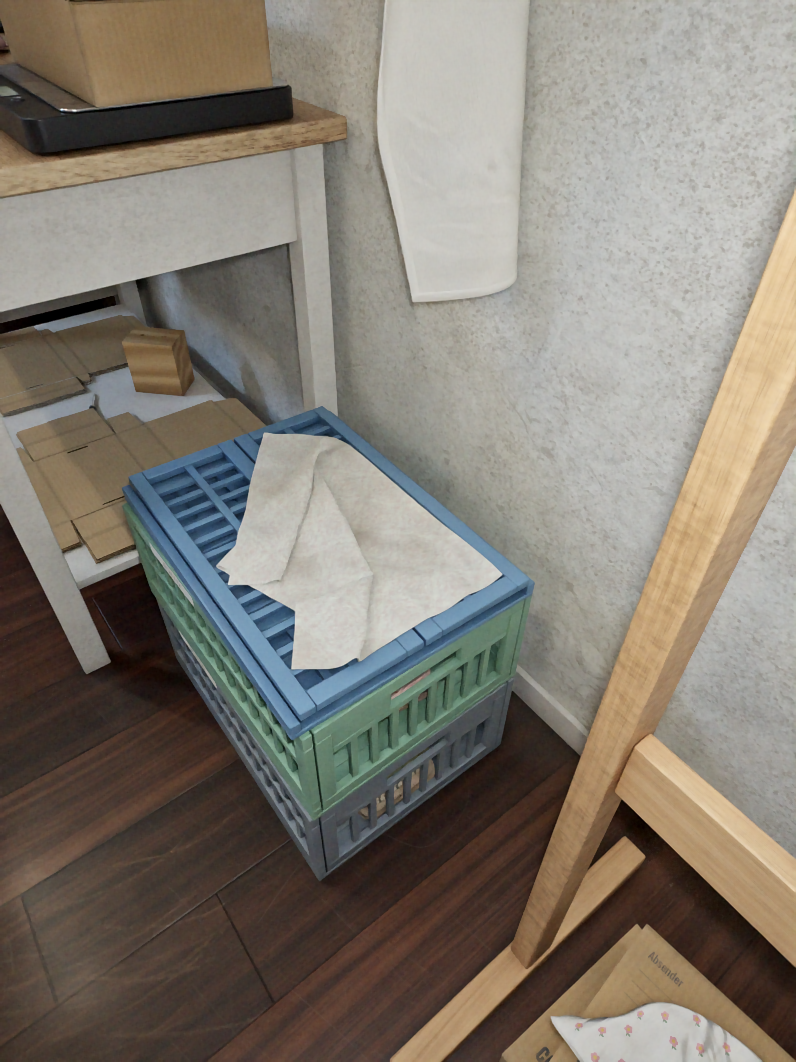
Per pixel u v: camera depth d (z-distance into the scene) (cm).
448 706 91.8
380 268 102.5
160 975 88.0
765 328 29.6
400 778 94.5
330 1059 82.0
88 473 133.3
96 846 99.7
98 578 115.7
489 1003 82.8
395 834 101.4
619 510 83.4
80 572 115.2
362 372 119.1
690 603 39.5
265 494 94.8
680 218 62.6
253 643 76.0
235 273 144.4
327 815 85.9
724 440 33.3
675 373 69.5
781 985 88.3
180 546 87.2
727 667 79.9
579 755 111.1
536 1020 77.4
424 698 94.7
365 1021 84.7
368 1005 85.9
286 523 90.2
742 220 58.4
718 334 64.2
